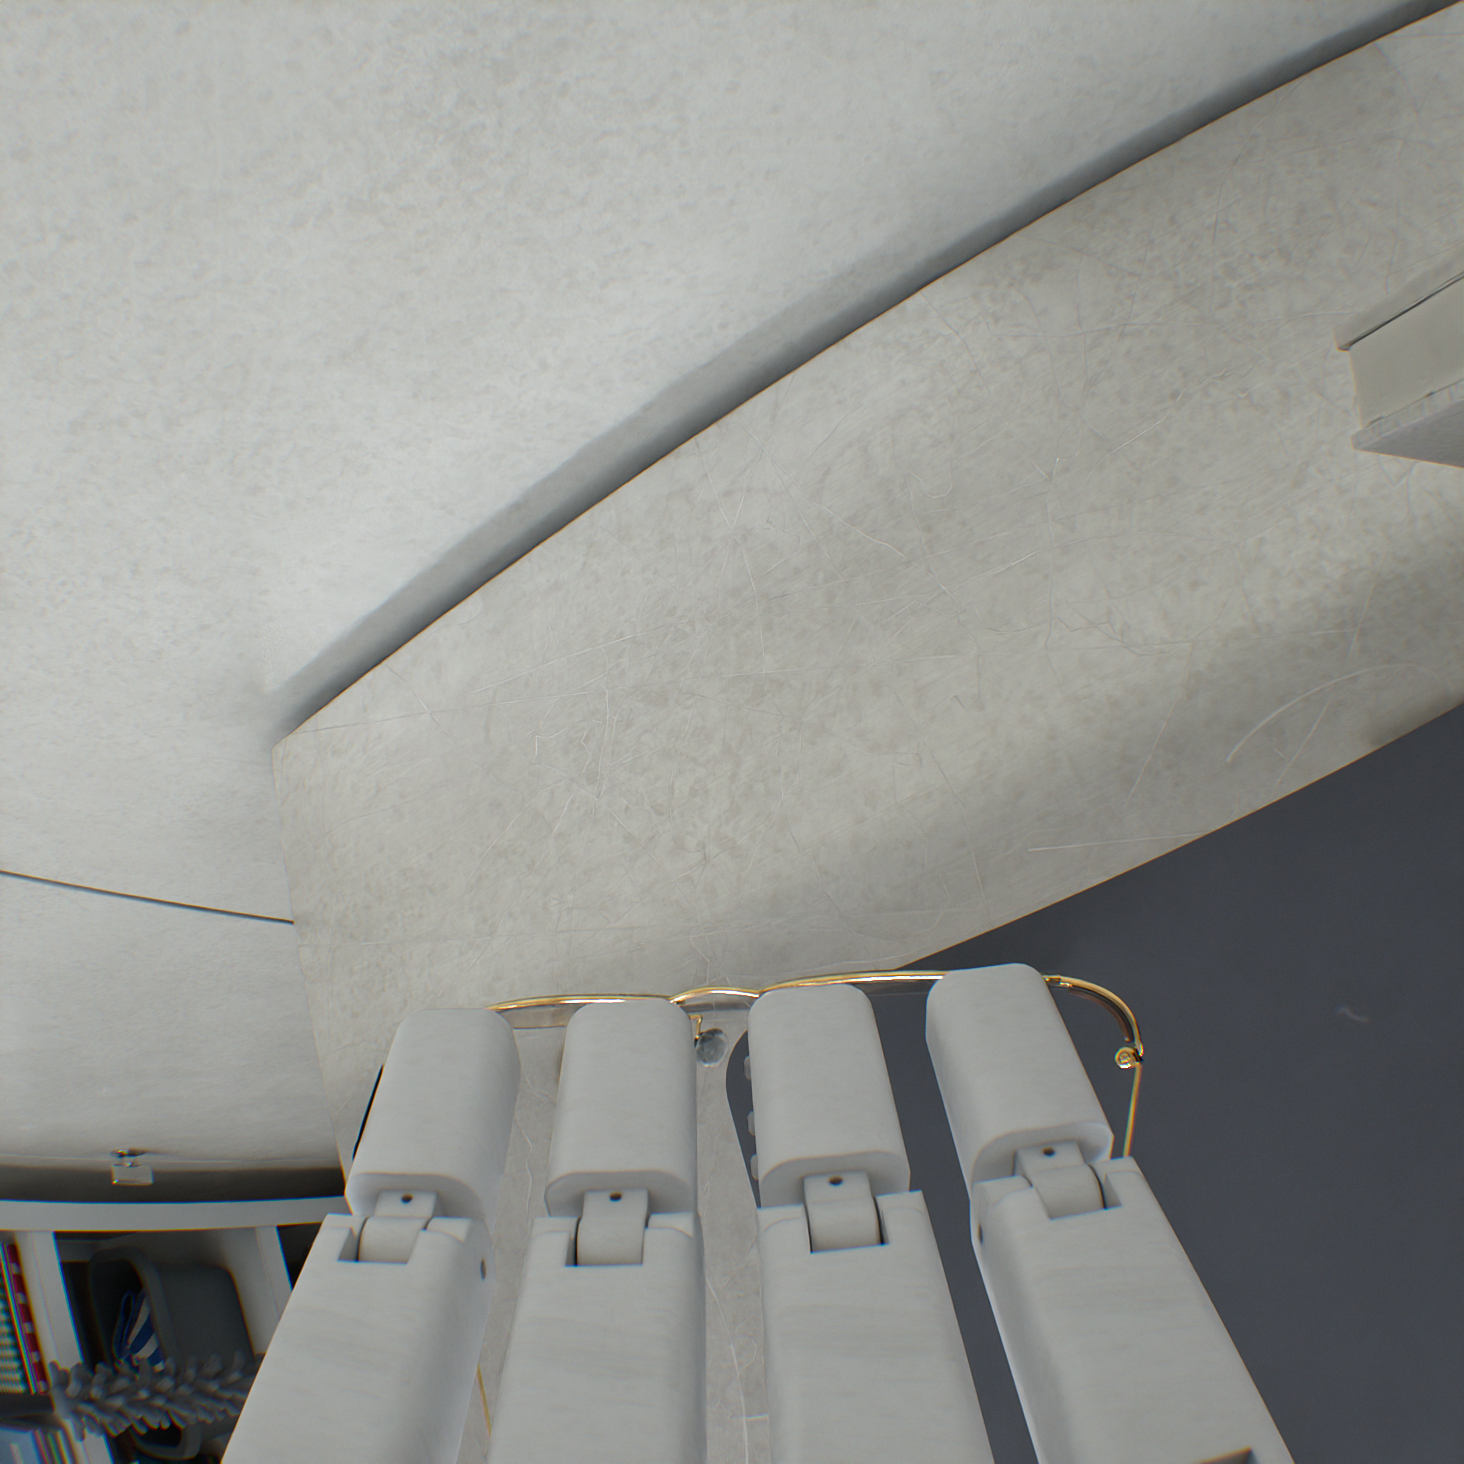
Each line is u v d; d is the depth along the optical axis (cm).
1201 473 17.2
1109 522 18.0
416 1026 11.7
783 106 17.1
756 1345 17.9
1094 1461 5.6
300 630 26.6
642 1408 6.6
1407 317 7.3
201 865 36.5
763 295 21.3
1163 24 16.6
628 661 23.0
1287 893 14.8
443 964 24.1
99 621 23.5
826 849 19.6
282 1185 118.0
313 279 17.5
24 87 11.8
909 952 18.3
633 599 23.3
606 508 24.4
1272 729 15.7
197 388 18.7
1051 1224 8.2
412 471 22.9
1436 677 14.3
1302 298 16.6
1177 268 18.1
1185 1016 15.3
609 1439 6.3
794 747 20.4
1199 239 17.9
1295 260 16.8
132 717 27.4
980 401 19.9
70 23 11.2
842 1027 11.3
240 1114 75.5
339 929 26.3
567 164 17.1
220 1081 64.9
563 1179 9.6
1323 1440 11.9
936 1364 6.8
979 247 21.4
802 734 20.4
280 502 22.3
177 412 19.0
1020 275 19.9
